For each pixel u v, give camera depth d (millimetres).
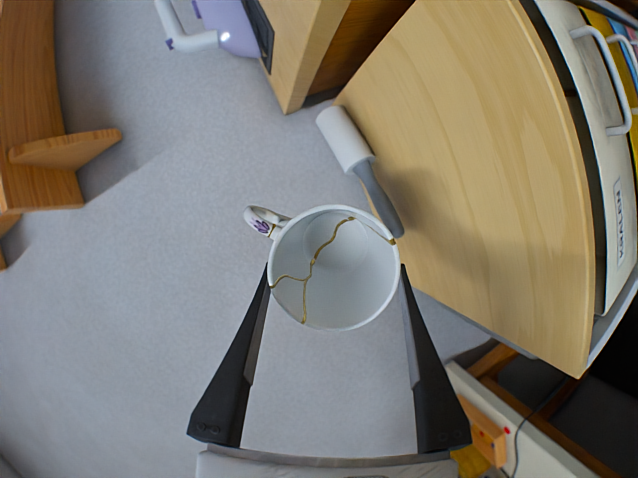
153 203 498
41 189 321
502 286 249
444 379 126
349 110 420
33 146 274
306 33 237
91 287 484
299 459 103
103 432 512
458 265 322
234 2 336
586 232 132
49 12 327
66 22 375
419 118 268
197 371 550
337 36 298
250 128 519
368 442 664
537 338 212
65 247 461
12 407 425
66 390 481
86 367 493
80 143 366
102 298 492
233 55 492
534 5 147
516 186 185
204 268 532
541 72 116
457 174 254
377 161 417
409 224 410
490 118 180
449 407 113
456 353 679
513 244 214
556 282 173
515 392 780
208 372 555
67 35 385
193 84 485
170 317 528
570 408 728
